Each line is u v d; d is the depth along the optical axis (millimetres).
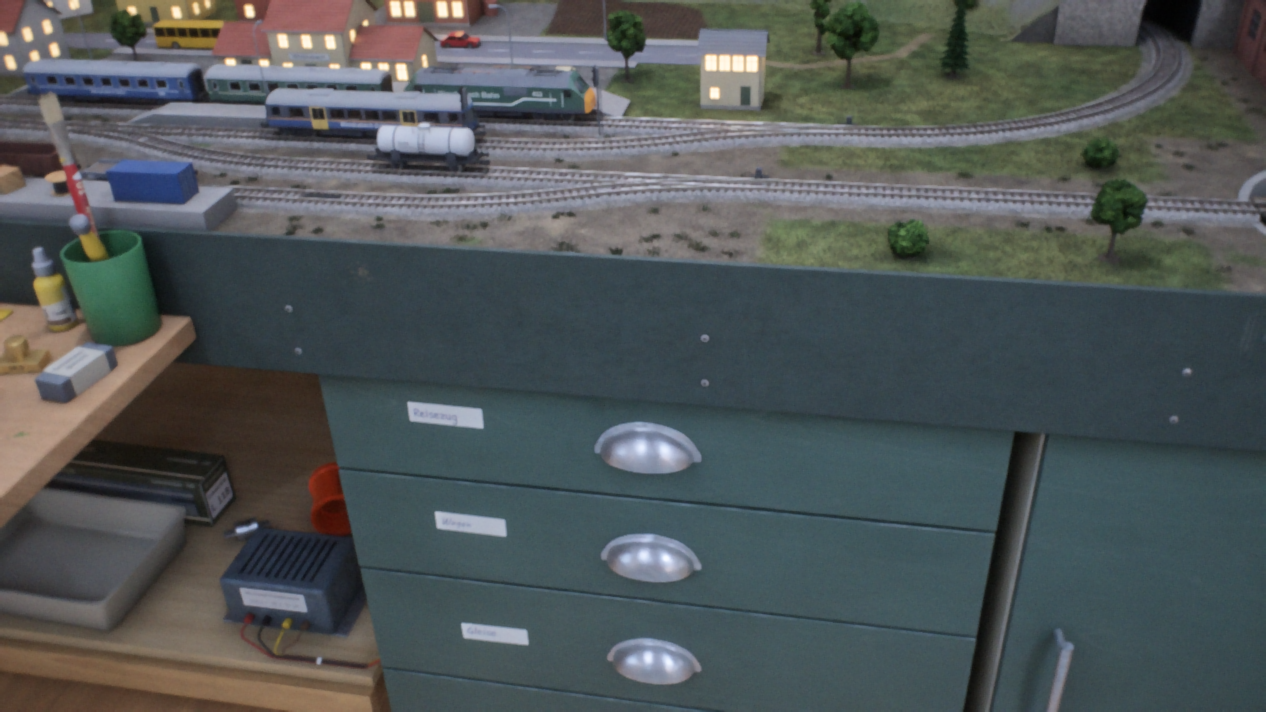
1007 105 1203
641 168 1083
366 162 1100
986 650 1202
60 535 1657
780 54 1389
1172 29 1427
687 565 1102
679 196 1017
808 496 1043
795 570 1095
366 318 987
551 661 1234
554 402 1042
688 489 1066
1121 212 850
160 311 1028
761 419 1007
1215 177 1020
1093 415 899
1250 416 872
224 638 1470
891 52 1381
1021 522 1049
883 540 1054
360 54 1303
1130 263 881
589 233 960
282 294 991
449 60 1403
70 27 1611
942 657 1118
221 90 1232
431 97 1118
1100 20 1363
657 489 1074
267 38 1334
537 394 1041
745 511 1067
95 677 1492
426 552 1180
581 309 939
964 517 1021
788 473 1033
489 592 1194
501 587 1187
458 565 1182
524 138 1164
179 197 987
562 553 1143
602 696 1252
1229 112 1163
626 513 1098
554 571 1159
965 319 875
